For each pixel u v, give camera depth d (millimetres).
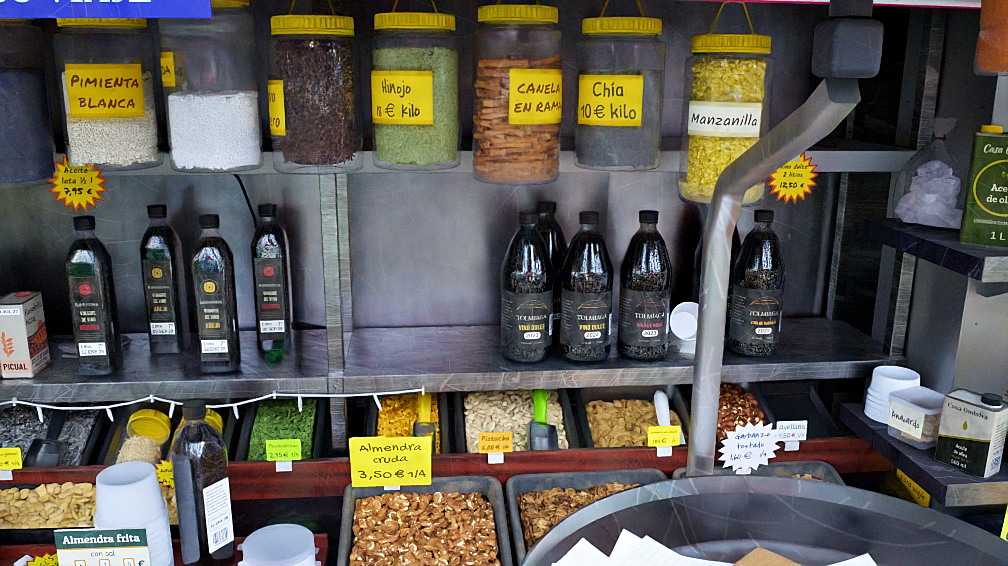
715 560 724
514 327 1654
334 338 1594
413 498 1580
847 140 1828
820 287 1998
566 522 712
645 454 1684
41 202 1762
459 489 1601
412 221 1845
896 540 730
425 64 1209
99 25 1254
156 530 1356
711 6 1802
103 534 1289
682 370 1661
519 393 1916
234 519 1572
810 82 1867
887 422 1613
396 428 1788
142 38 1700
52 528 1449
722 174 721
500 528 1489
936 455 1451
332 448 1652
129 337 1809
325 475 1625
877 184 1918
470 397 1905
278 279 1685
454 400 1883
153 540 1355
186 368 1626
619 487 1615
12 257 1785
